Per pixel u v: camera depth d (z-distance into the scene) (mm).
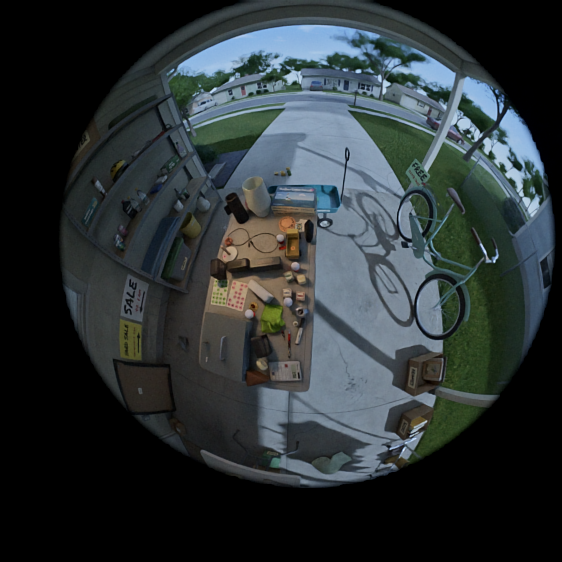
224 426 509
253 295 688
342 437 515
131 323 587
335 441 482
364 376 945
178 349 970
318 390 897
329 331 1205
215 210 1974
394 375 902
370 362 1018
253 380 423
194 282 1415
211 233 1763
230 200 734
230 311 640
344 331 1199
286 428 620
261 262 691
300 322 616
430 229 1182
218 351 460
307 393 881
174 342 1006
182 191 1315
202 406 620
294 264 706
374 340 1131
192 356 968
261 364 476
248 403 774
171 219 1173
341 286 1425
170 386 638
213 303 653
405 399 698
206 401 682
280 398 842
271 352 528
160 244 990
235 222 920
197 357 975
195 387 757
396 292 1362
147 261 942
